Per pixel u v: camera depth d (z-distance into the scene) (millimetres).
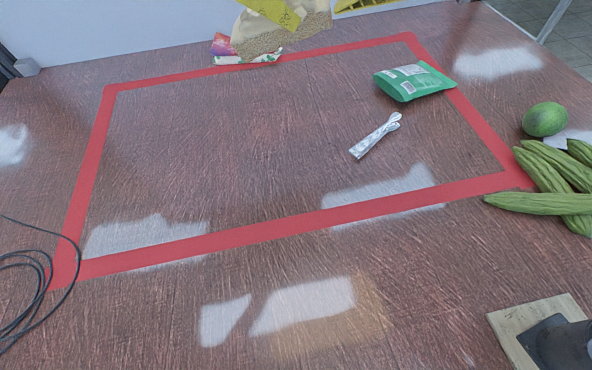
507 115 610
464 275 423
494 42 773
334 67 749
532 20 2151
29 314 427
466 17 859
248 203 519
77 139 646
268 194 527
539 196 446
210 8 801
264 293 425
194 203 526
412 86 622
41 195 558
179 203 528
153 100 713
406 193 511
